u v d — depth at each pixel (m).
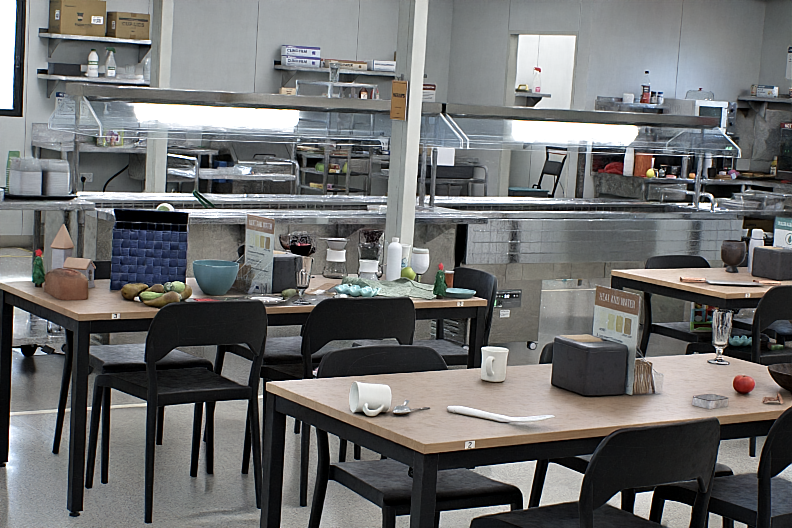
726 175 14.046
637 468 4.030
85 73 13.563
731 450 7.403
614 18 13.974
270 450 4.571
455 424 4.171
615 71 14.061
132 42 13.443
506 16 14.847
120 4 13.658
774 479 4.975
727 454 7.315
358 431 4.192
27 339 7.968
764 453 4.460
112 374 5.974
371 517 5.910
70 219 8.400
